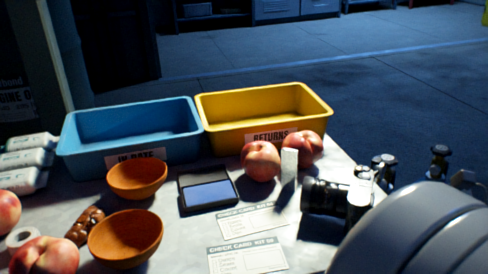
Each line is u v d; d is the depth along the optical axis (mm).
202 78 3667
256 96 1111
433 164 1173
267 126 915
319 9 5568
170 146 881
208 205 763
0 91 1732
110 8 3367
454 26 4941
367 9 6150
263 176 804
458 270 132
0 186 806
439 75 3448
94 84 3609
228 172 881
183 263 648
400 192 165
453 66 3638
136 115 1050
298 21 5621
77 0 3262
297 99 1136
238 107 1112
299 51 4295
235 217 741
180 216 753
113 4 3344
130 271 638
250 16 5599
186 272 630
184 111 1079
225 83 3520
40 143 967
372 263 148
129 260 593
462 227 144
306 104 1080
